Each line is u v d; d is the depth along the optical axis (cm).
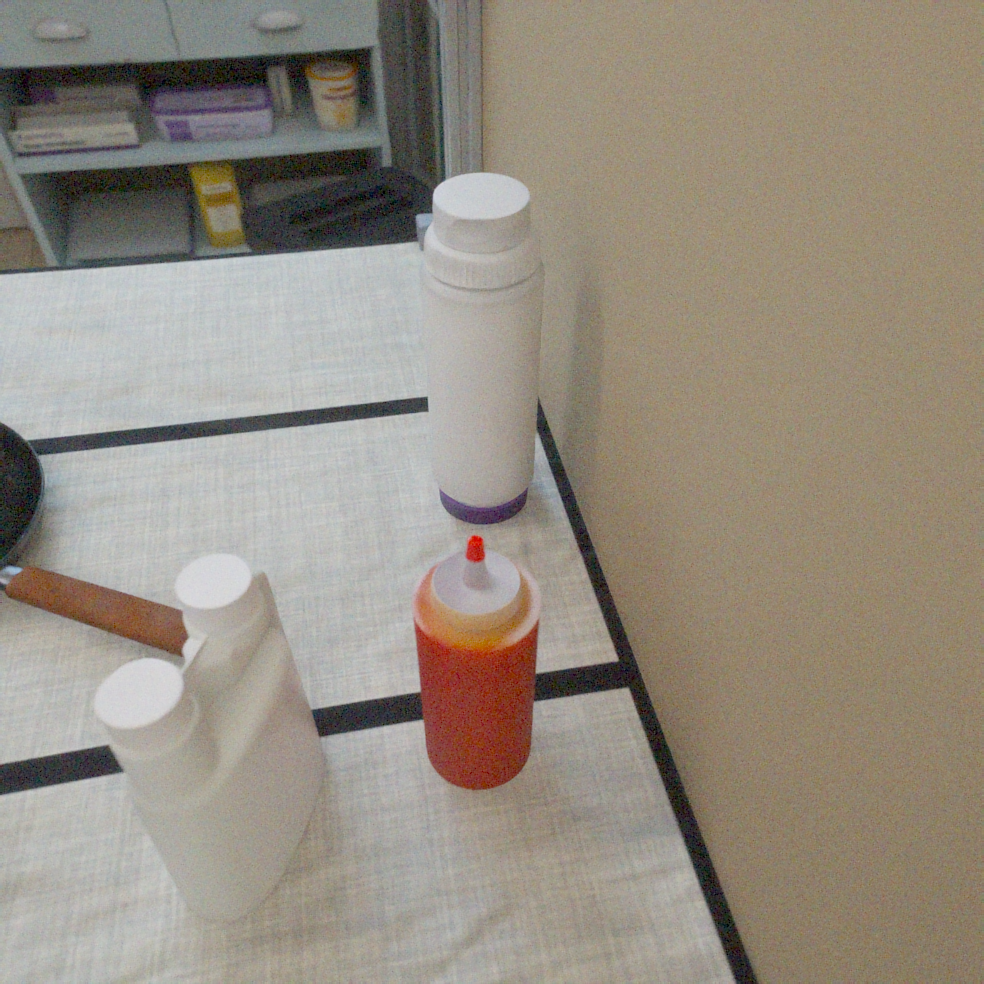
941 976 29.8
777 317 33.2
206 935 47.6
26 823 51.8
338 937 47.4
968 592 25.1
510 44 68.6
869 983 34.6
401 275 89.3
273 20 189.2
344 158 254.2
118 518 67.2
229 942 47.4
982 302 23.0
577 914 48.1
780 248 32.3
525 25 63.5
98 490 69.2
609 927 47.7
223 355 80.5
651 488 50.1
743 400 36.9
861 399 28.6
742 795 43.8
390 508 67.8
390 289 87.6
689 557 45.8
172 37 190.1
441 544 65.3
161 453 72.0
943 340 24.5
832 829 35.3
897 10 24.9
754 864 43.8
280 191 248.1
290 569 63.8
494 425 58.8
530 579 44.8
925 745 28.3
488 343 53.9
